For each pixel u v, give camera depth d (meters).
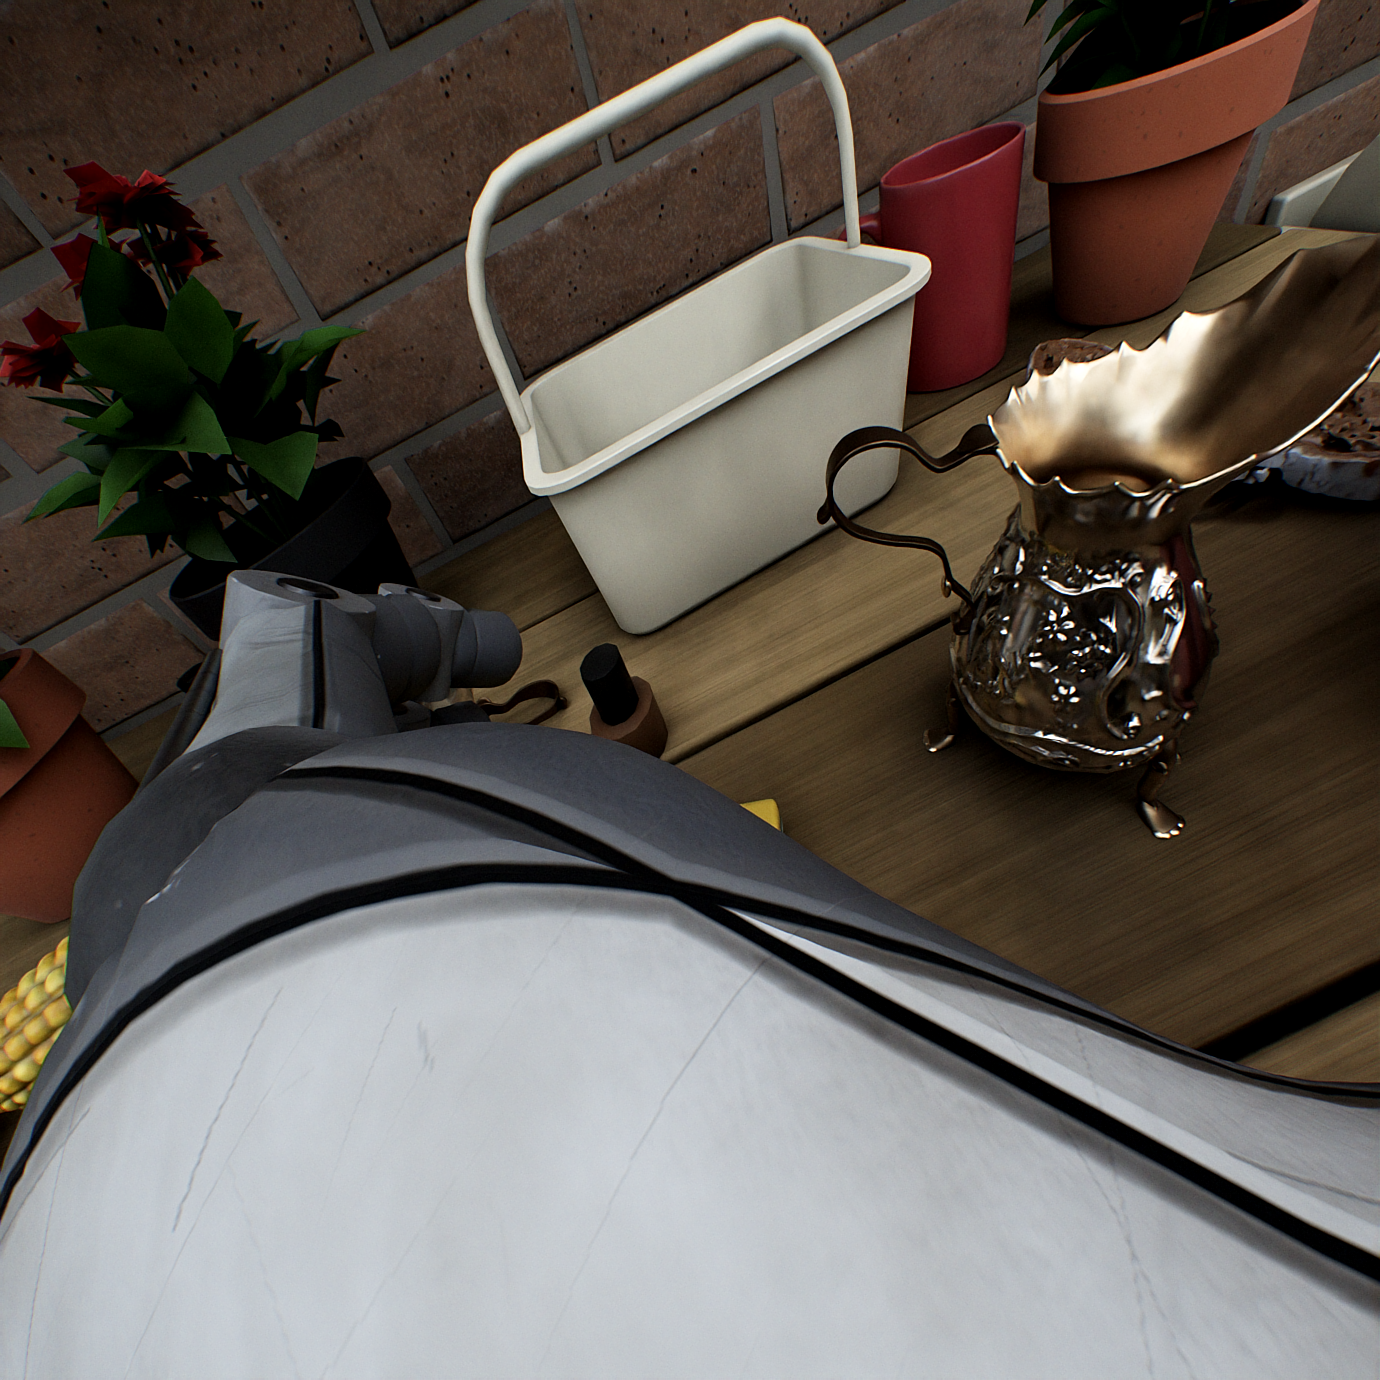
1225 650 0.179
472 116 0.315
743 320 0.349
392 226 0.331
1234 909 0.137
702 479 0.244
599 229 0.359
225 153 0.300
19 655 0.297
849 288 0.289
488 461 0.418
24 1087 0.207
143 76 0.277
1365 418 0.200
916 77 0.360
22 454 0.344
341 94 0.299
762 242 0.388
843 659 0.233
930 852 0.171
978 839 0.168
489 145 0.324
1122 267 0.301
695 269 0.385
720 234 0.378
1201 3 0.257
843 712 0.216
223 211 0.311
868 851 0.178
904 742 0.198
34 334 0.231
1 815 0.266
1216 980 0.130
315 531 0.263
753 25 0.225
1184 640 0.129
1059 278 0.333
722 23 0.322
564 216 0.352
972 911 0.157
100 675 0.427
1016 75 0.375
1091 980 0.138
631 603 0.270
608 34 0.311
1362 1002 0.120
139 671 0.434
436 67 0.302
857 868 0.175
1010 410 0.140
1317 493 0.197
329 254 0.331
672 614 0.282
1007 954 0.147
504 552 0.417
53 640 0.408
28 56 0.265
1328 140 0.457
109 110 0.280
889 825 0.181
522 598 0.362
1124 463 0.141
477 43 0.301
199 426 0.225
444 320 0.364
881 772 0.194
